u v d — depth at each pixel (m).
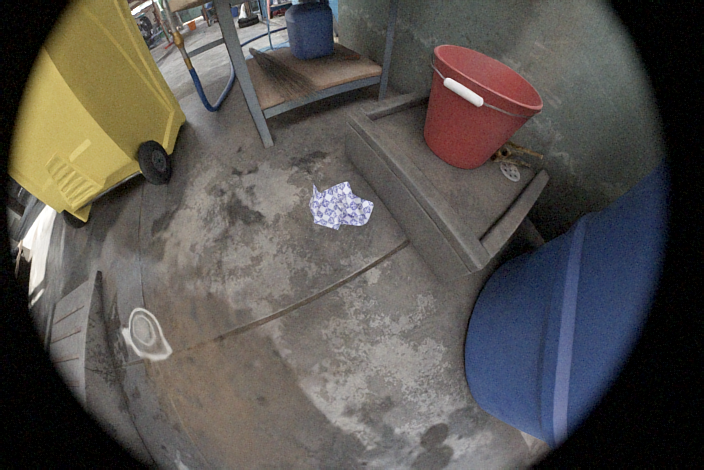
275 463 0.209
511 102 0.260
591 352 0.070
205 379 0.337
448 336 0.408
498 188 0.459
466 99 0.309
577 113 0.279
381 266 0.523
